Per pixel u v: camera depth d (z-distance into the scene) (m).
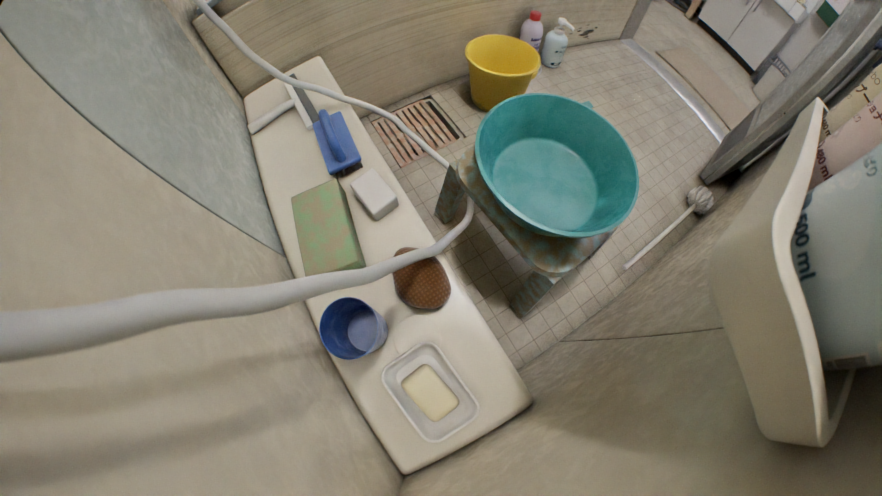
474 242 0.752
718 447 0.100
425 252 0.354
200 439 0.113
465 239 0.754
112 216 0.108
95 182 0.093
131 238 0.124
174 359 0.128
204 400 0.136
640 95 0.931
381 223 0.442
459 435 0.363
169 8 0.207
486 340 0.398
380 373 0.384
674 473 0.110
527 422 0.335
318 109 0.508
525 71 0.798
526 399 0.376
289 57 0.526
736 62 1.165
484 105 0.837
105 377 0.068
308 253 0.382
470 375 0.385
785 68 0.921
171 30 0.219
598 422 0.230
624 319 0.481
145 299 0.064
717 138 0.898
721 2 0.927
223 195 0.302
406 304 0.410
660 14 1.218
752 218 0.076
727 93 1.000
